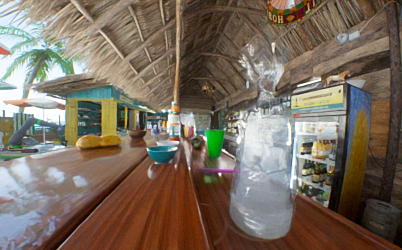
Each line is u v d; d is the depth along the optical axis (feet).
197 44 9.353
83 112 12.587
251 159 6.382
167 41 6.282
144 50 5.912
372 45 3.177
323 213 0.461
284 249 0.326
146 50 5.750
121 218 0.292
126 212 0.317
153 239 0.242
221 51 11.386
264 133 7.692
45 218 0.243
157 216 0.317
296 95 4.053
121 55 4.835
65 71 14.700
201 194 0.669
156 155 0.752
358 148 2.954
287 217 0.469
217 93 19.865
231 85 13.925
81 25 2.871
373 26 3.057
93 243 0.209
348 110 2.674
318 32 4.961
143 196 0.409
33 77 13.365
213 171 1.006
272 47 7.021
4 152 4.261
